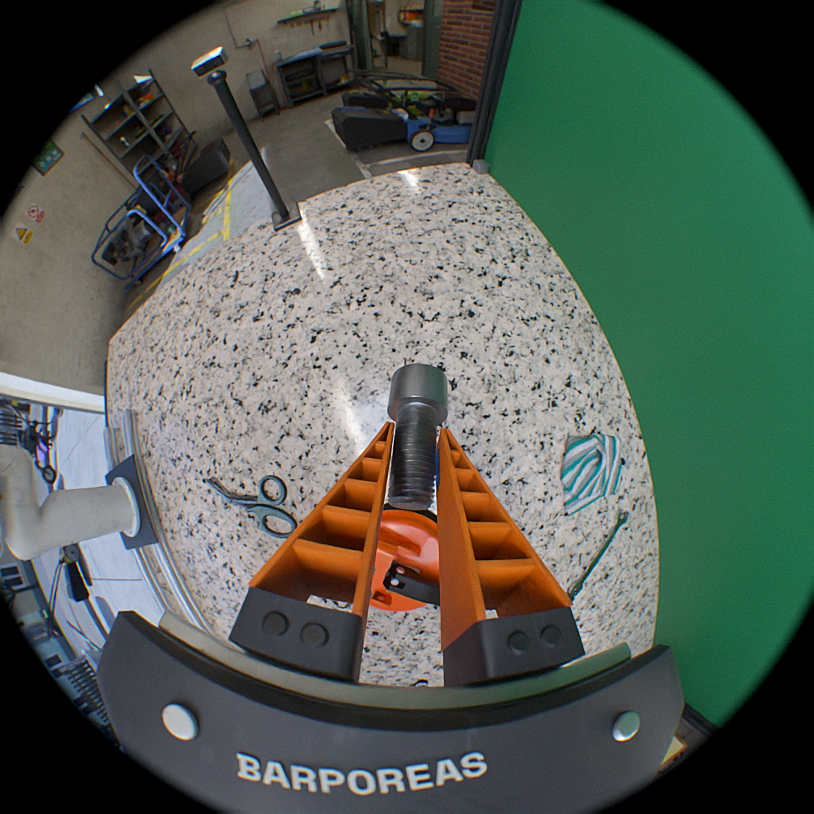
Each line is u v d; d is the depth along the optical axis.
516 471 0.334
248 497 0.320
